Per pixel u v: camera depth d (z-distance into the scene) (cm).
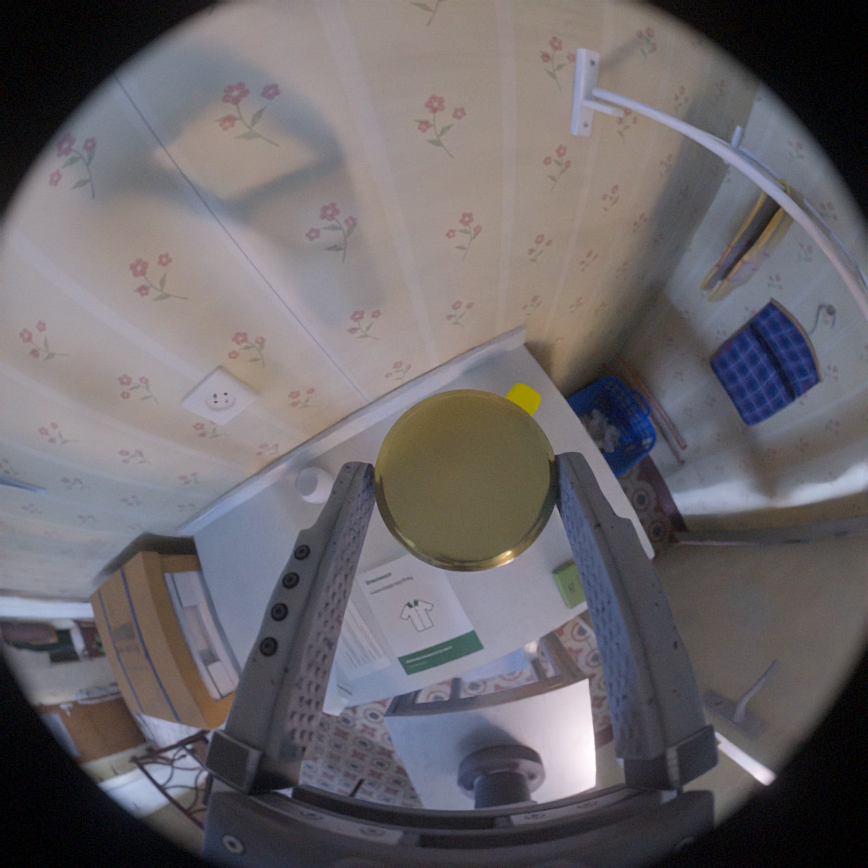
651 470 114.5
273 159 11.6
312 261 21.5
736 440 58.6
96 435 18.3
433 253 27.2
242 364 27.0
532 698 33.8
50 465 13.6
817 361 20.8
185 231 12.1
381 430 52.3
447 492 9.3
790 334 27.0
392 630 41.2
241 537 50.0
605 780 44.0
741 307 39.8
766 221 13.2
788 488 38.6
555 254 34.9
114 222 7.0
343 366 37.0
